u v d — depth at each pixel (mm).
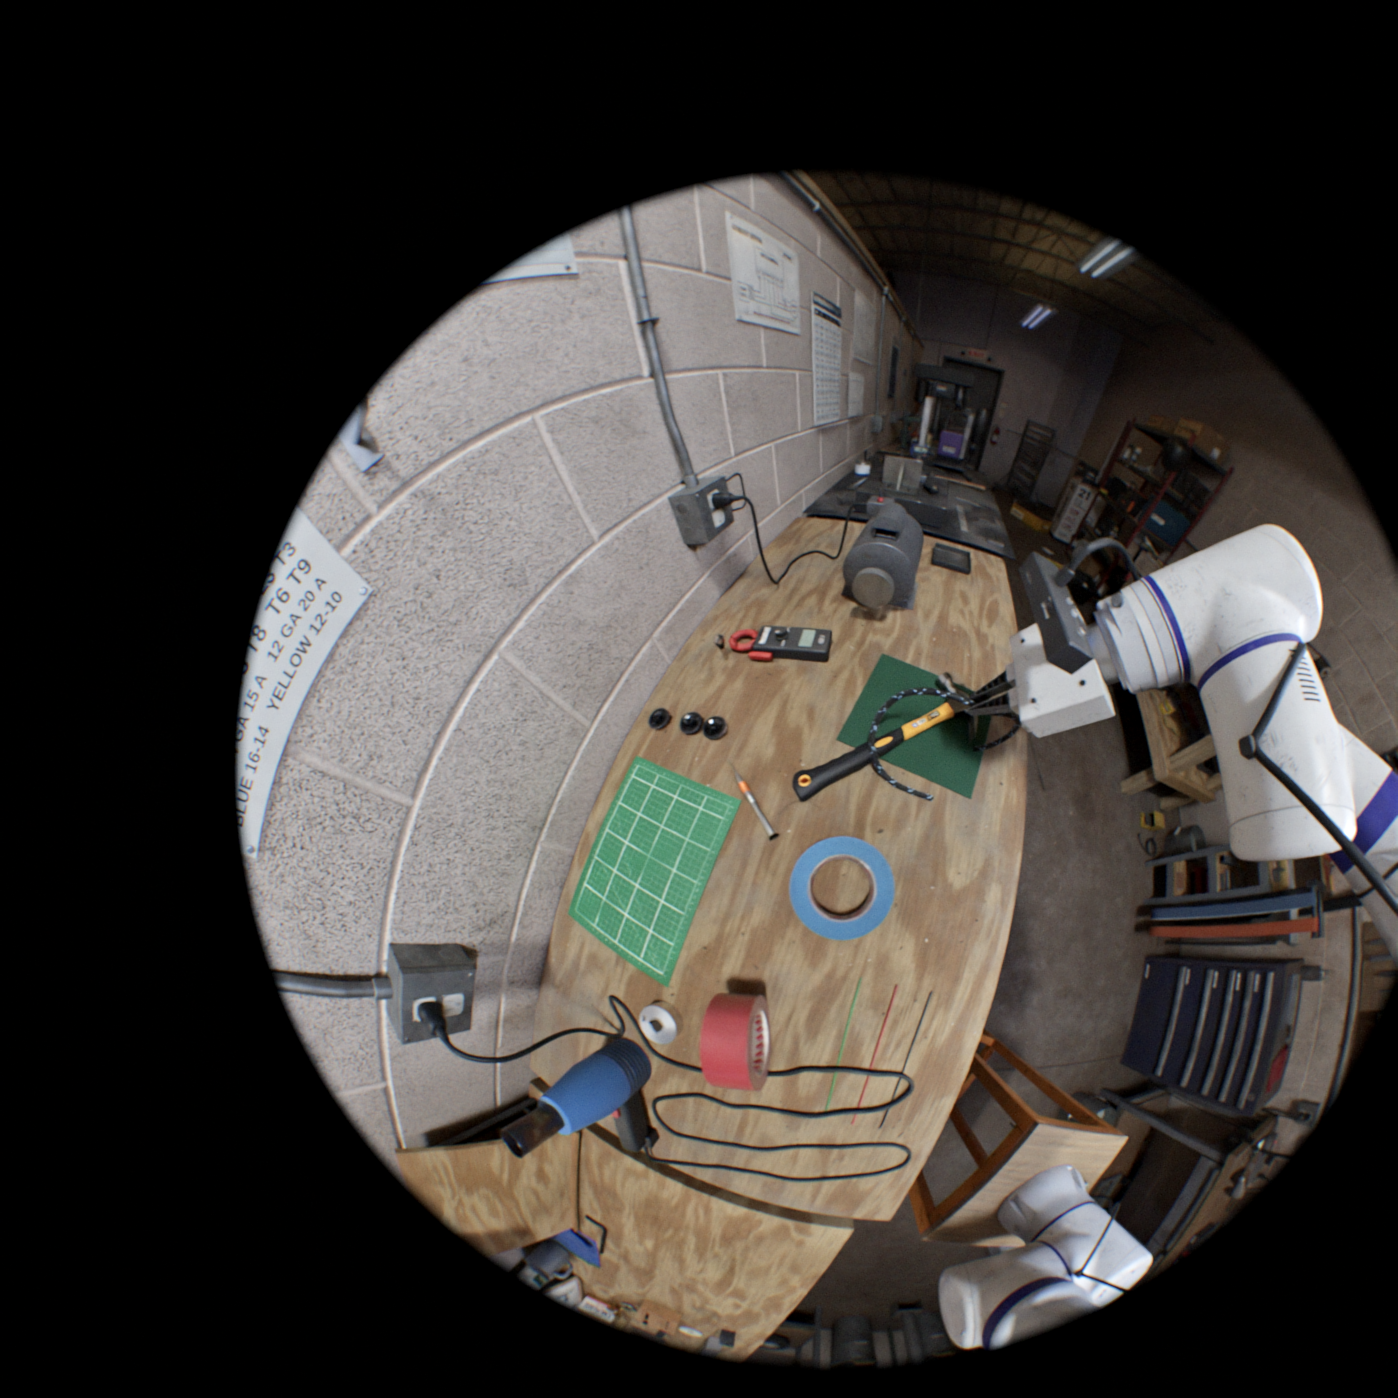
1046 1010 942
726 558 569
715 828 399
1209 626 96
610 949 324
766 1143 217
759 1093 256
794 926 355
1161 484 844
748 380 293
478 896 201
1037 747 1472
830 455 804
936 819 411
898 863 388
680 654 530
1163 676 148
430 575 85
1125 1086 646
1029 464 2655
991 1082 417
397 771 99
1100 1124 235
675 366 166
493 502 109
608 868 368
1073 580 1927
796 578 623
